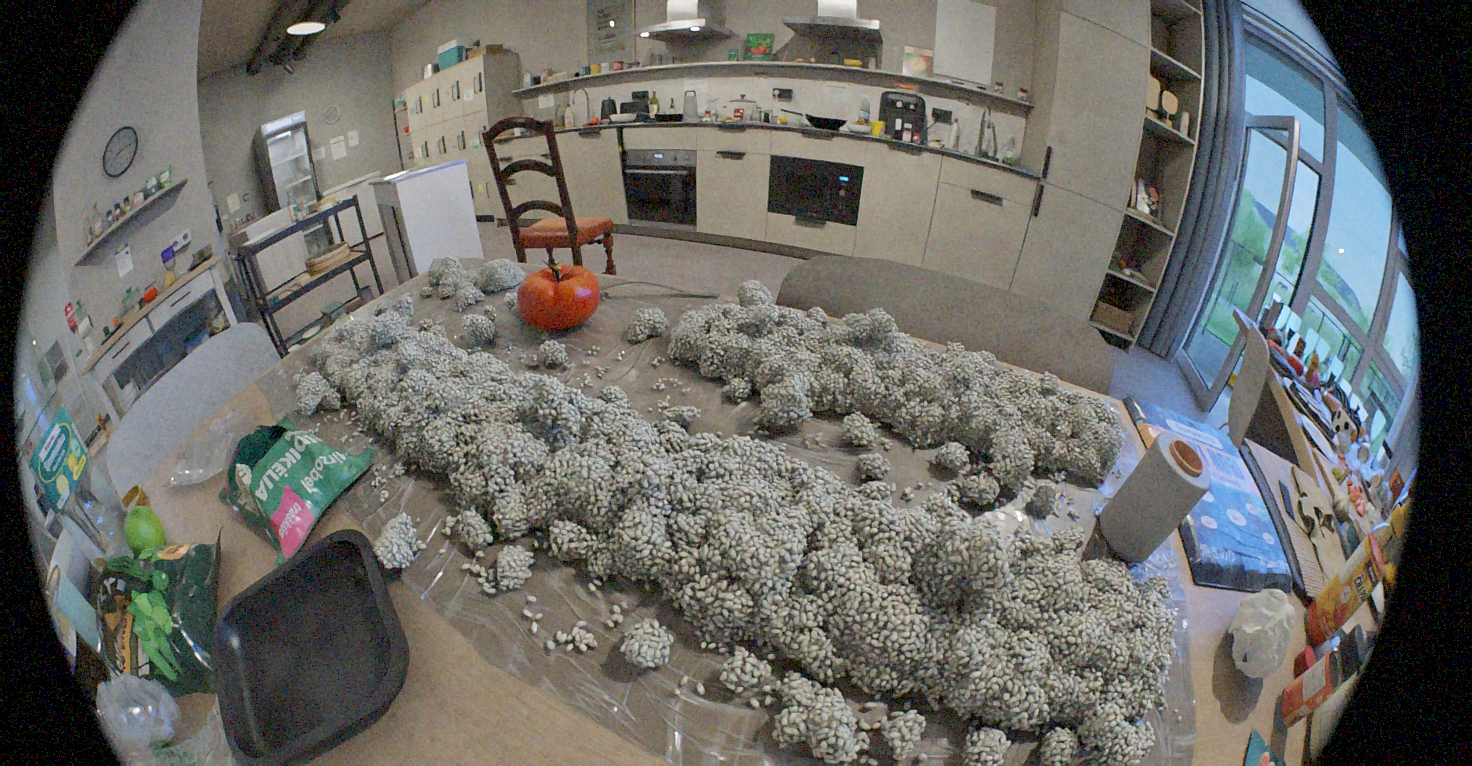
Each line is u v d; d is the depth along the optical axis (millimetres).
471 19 2921
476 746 131
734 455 250
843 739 130
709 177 2660
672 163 2696
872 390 312
